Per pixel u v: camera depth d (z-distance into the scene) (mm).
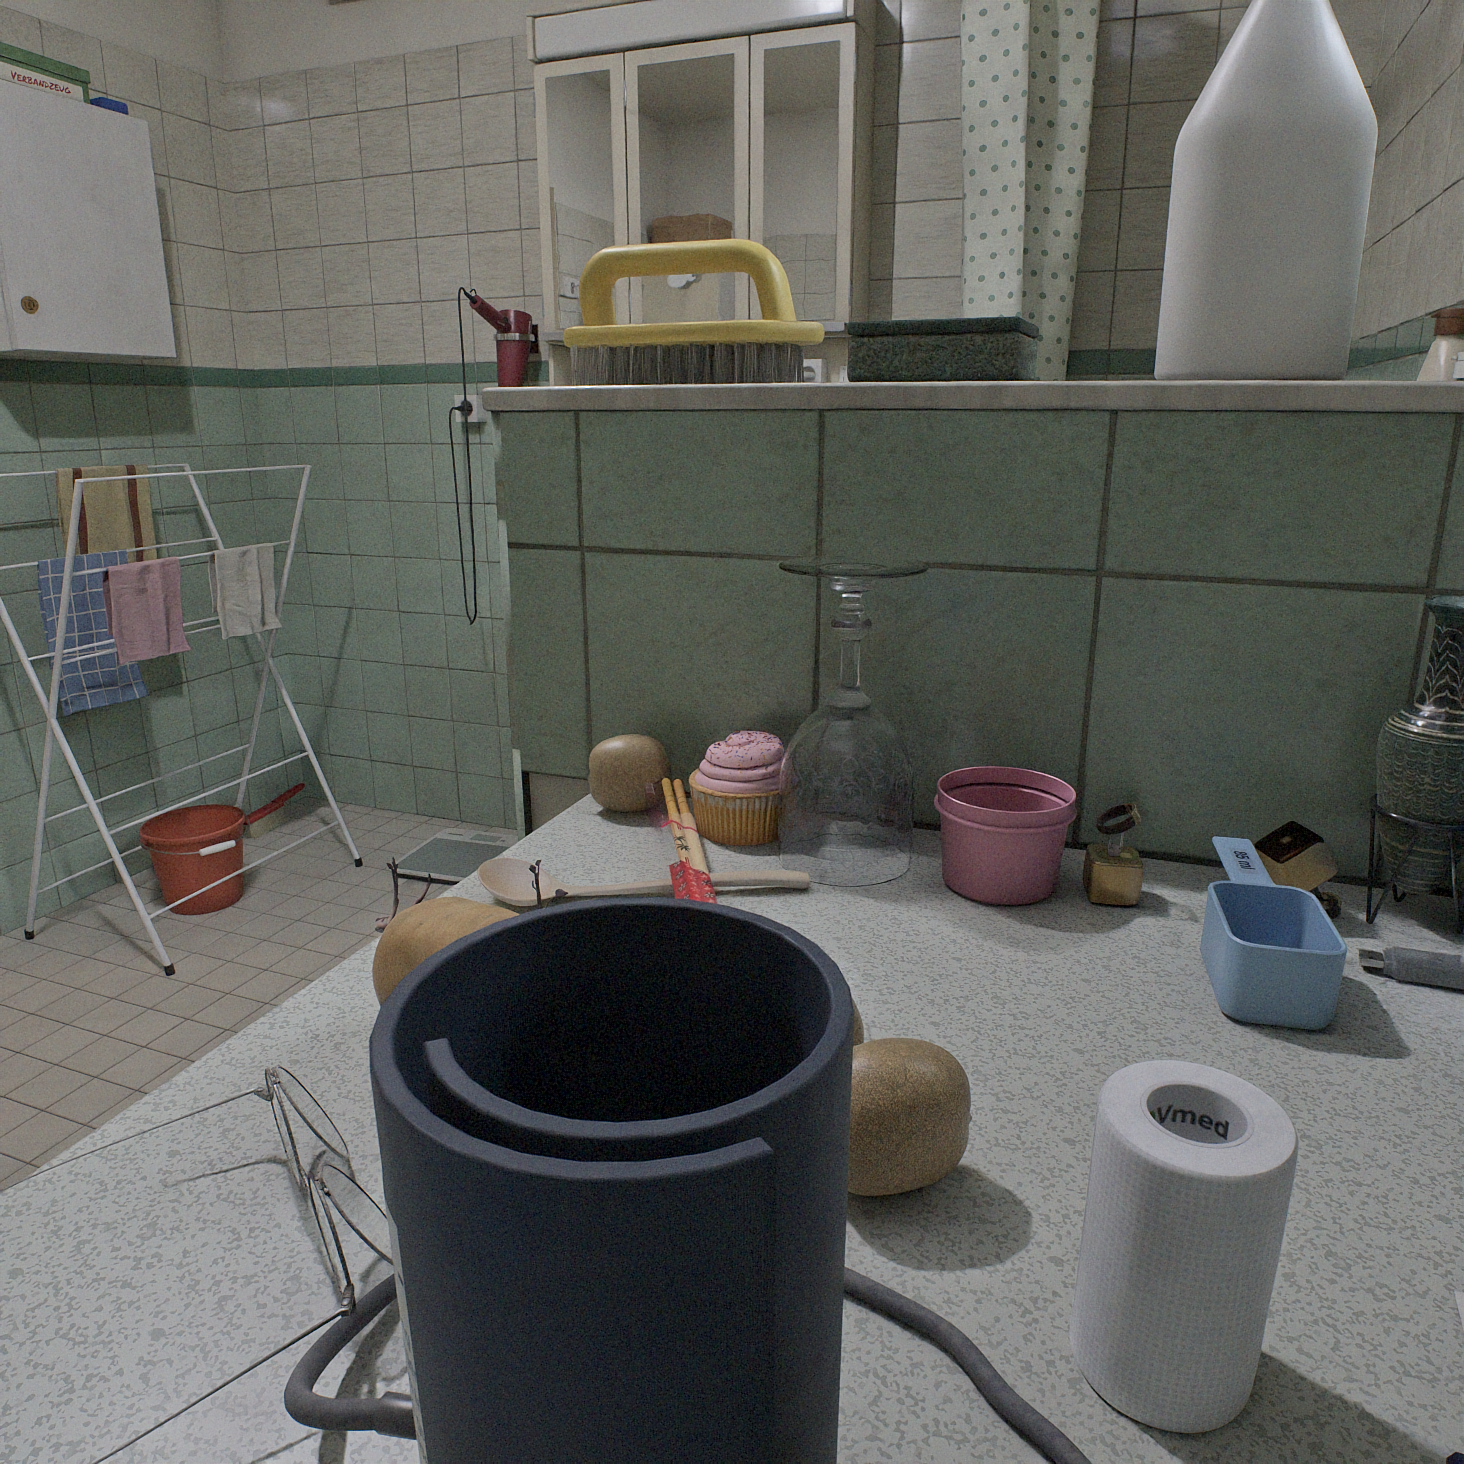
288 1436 240
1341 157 478
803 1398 173
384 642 2955
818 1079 157
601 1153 143
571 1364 144
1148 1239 230
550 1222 137
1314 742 525
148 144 2302
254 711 2993
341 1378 255
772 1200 142
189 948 2291
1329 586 506
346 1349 264
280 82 2610
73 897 2501
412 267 2616
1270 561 510
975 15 1747
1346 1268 288
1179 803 556
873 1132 298
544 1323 143
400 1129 148
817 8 1970
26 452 2287
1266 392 488
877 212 2200
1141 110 1983
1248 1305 230
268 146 2671
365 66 2518
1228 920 457
